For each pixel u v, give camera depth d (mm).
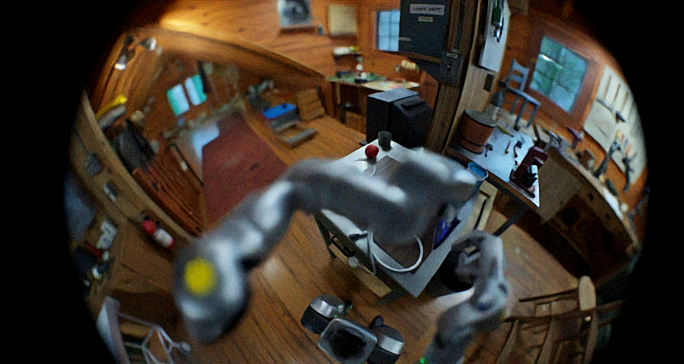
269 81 3986
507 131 829
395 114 844
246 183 1763
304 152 2120
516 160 610
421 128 816
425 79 1835
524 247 1123
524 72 807
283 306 958
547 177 898
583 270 695
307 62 1858
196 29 683
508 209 1442
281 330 841
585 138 609
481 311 143
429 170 143
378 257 451
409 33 525
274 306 951
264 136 2509
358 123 2322
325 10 1432
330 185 185
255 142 2389
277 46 1445
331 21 1537
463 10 254
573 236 821
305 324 388
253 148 2270
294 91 3146
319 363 708
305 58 1799
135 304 322
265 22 1131
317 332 381
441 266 1067
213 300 84
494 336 690
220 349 643
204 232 1244
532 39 581
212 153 2313
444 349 146
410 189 152
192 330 64
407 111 817
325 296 487
